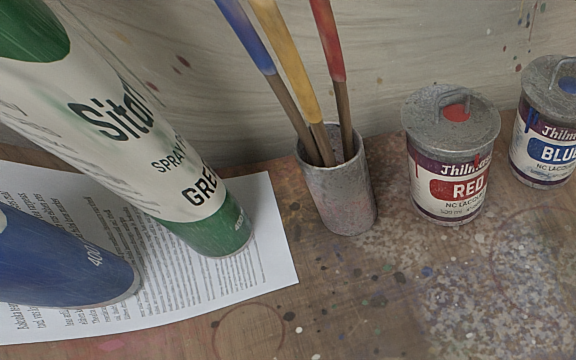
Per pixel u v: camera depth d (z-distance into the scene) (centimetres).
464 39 40.0
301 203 39.9
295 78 22.7
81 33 34.2
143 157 26.8
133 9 33.3
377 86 40.6
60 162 37.8
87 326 33.0
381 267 38.5
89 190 37.2
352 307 36.6
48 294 31.4
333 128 32.6
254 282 36.1
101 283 32.2
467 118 32.9
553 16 42.5
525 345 37.5
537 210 43.6
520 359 36.9
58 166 37.6
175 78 35.7
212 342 33.7
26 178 36.7
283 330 34.9
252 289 35.8
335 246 38.6
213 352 33.4
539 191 44.6
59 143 26.3
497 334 37.5
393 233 40.0
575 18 43.9
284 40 21.2
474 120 33.0
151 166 27.2
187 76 35.6
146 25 33.8
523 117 37.8
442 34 38.8
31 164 37.3
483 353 36.7
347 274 37.7
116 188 28.7
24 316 32.9
